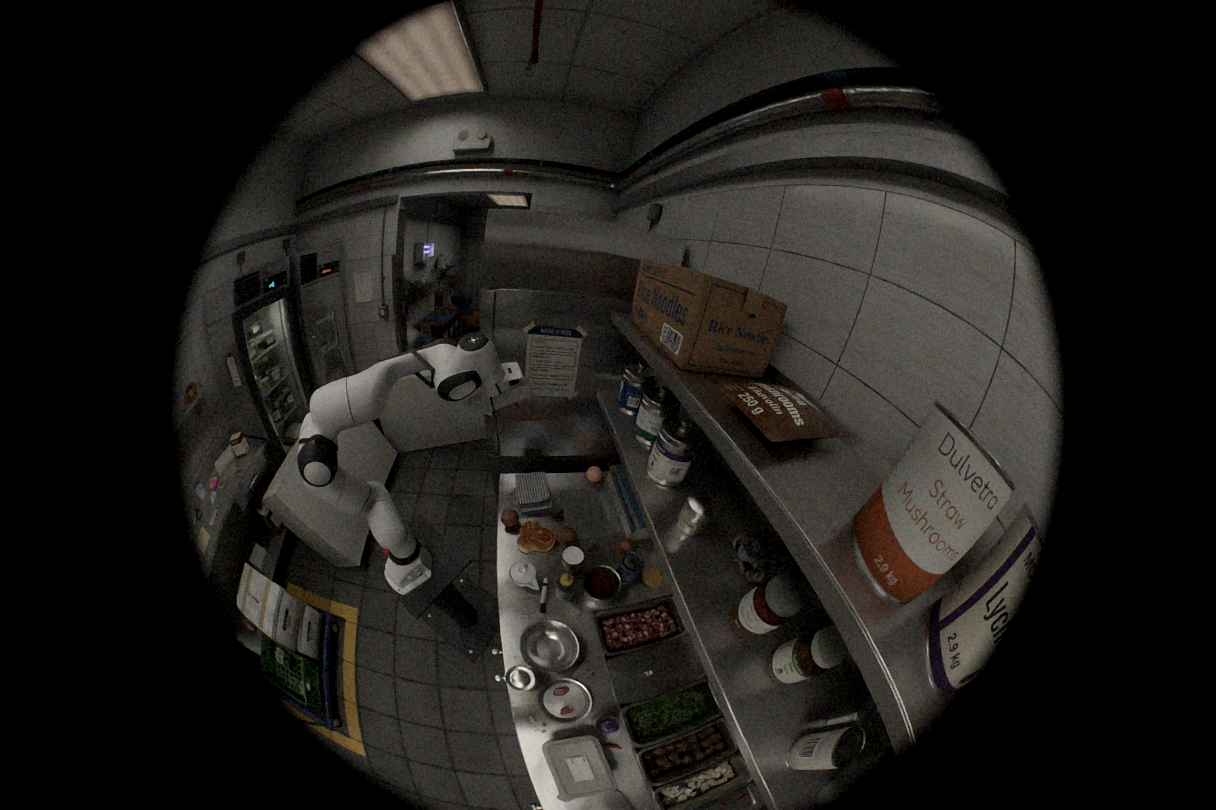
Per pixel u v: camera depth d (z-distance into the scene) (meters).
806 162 0.344
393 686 0.567
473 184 1.407
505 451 1.212
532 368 1.022
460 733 0.506
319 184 0.696
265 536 0.583
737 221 0.654
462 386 0.558
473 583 1.370
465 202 3.609
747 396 0.378
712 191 0.740
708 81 0.550
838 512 0.244
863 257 0.321
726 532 0.557
